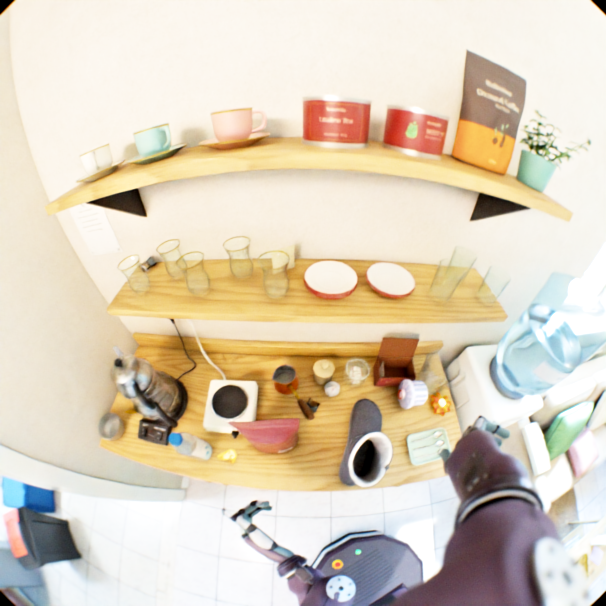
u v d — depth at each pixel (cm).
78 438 47.7
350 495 110.8
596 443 62.1
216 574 70.4
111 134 31.4
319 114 23.2
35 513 44.3
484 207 39.2
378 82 27.6
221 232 51.5
